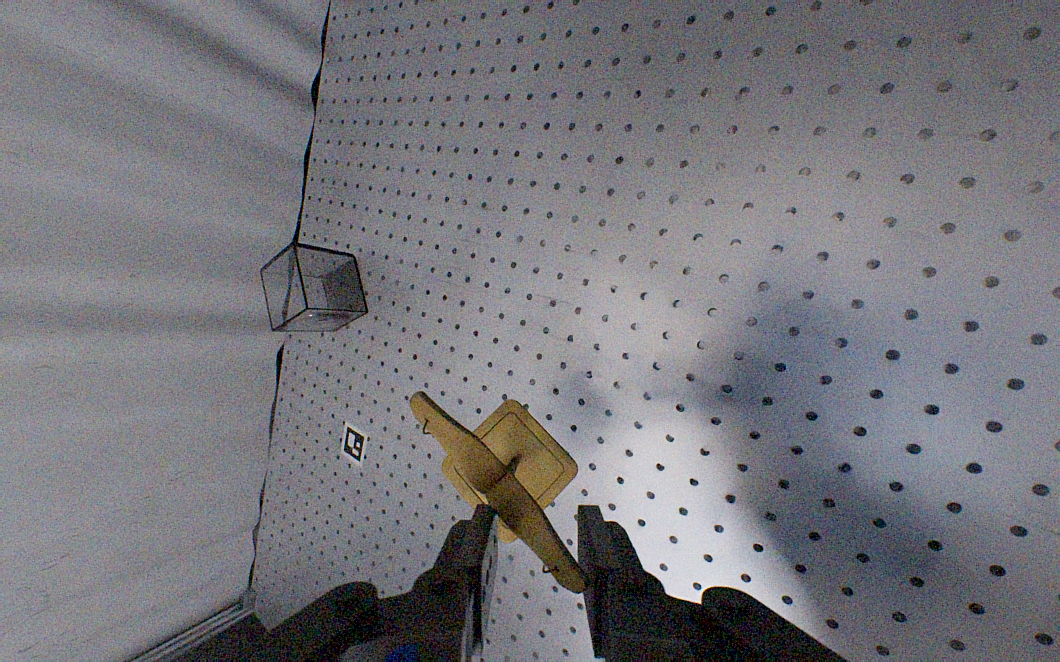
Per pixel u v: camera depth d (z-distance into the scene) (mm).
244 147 457
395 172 429
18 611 406
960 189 206
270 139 479
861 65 225
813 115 238
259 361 551
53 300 370
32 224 346
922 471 217
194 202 433
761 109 251
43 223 351
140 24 357
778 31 245
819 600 243
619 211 301
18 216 338
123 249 398
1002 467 202
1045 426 194
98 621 471
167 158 401
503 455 213
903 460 221
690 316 277
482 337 374
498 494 121
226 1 402
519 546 359
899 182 219
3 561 389
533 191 340
